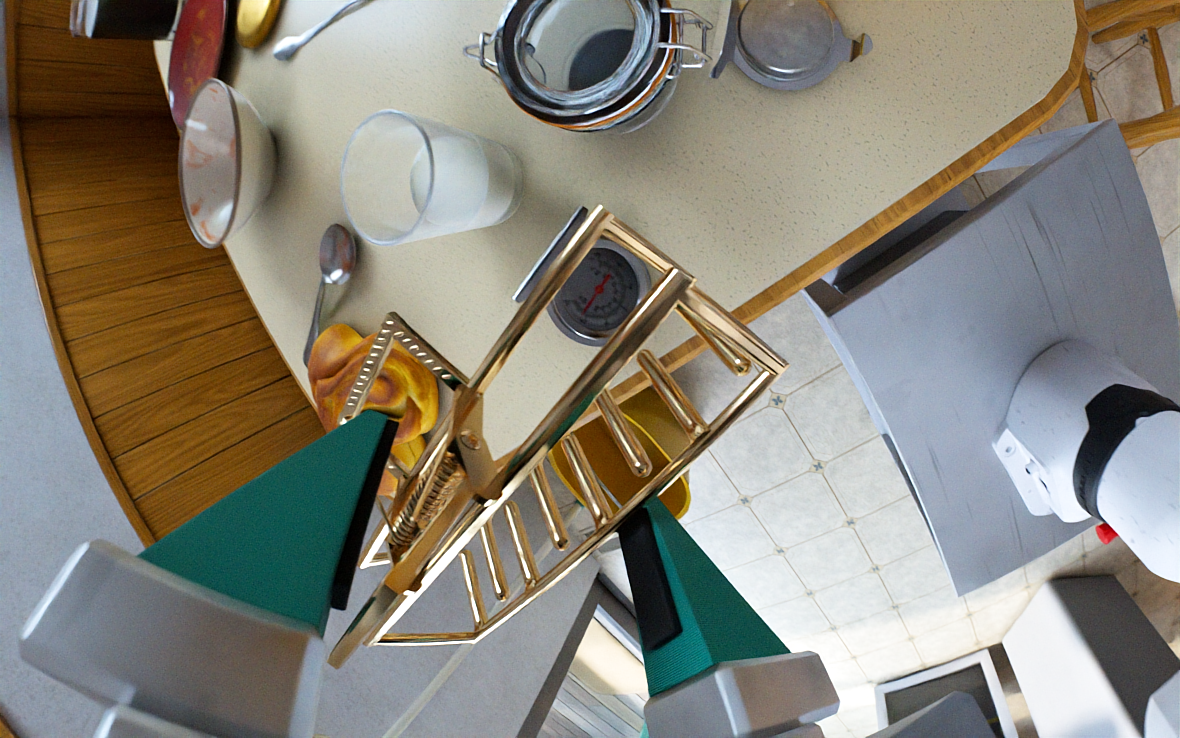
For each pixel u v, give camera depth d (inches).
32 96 14.61
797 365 36.32
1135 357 9.23
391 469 2.91
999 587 34.68
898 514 37.08
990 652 37.43
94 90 19.95
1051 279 10.29
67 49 14.85
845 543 40.25
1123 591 24.43
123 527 16.59
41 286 15.48
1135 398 6.71
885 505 37.32
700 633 2.00
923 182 6.31
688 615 2.14
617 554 51.41
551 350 10.22
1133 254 8.34
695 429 2.54
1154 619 25.18
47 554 11.38
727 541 45.19
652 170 8.05
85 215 20.10
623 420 3.10
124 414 19.44
